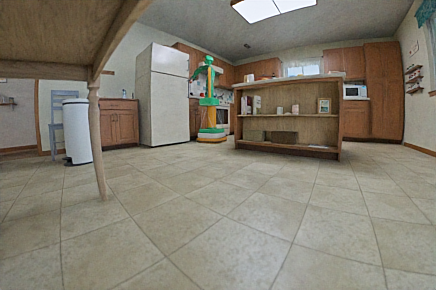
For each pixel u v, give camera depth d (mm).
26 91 1785
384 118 2251
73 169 1109
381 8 1517
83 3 227
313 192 802
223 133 2841
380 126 2317
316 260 357
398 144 2148
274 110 1944
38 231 352
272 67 3809
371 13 1717
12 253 216
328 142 1561
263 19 2400
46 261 256
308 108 1671
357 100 2486
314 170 1176
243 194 840
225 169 1295
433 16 879
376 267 268
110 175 1058
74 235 401
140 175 1106
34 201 524
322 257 363
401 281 195
